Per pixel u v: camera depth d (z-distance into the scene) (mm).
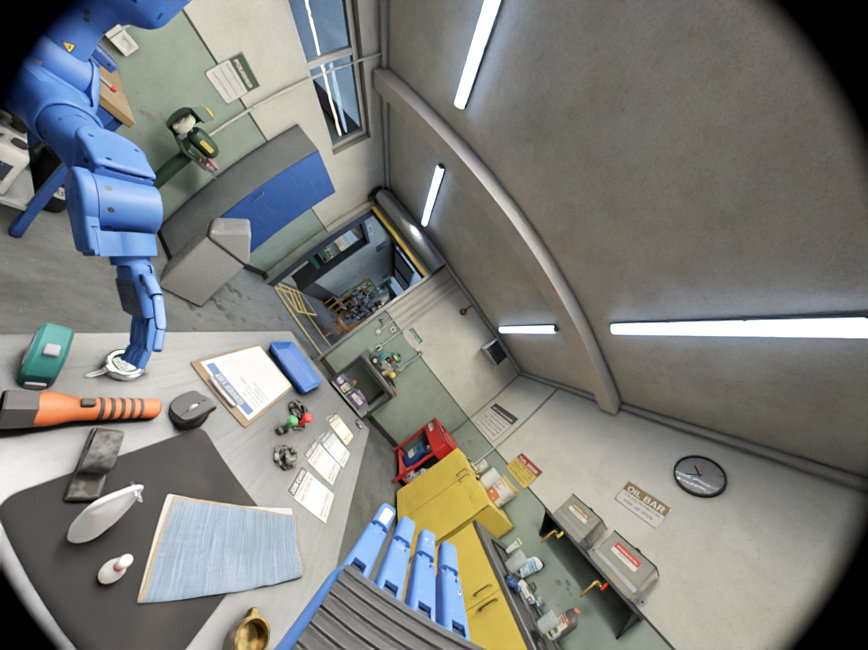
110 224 133
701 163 430
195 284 1169
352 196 2774
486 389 3483
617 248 977
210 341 461
